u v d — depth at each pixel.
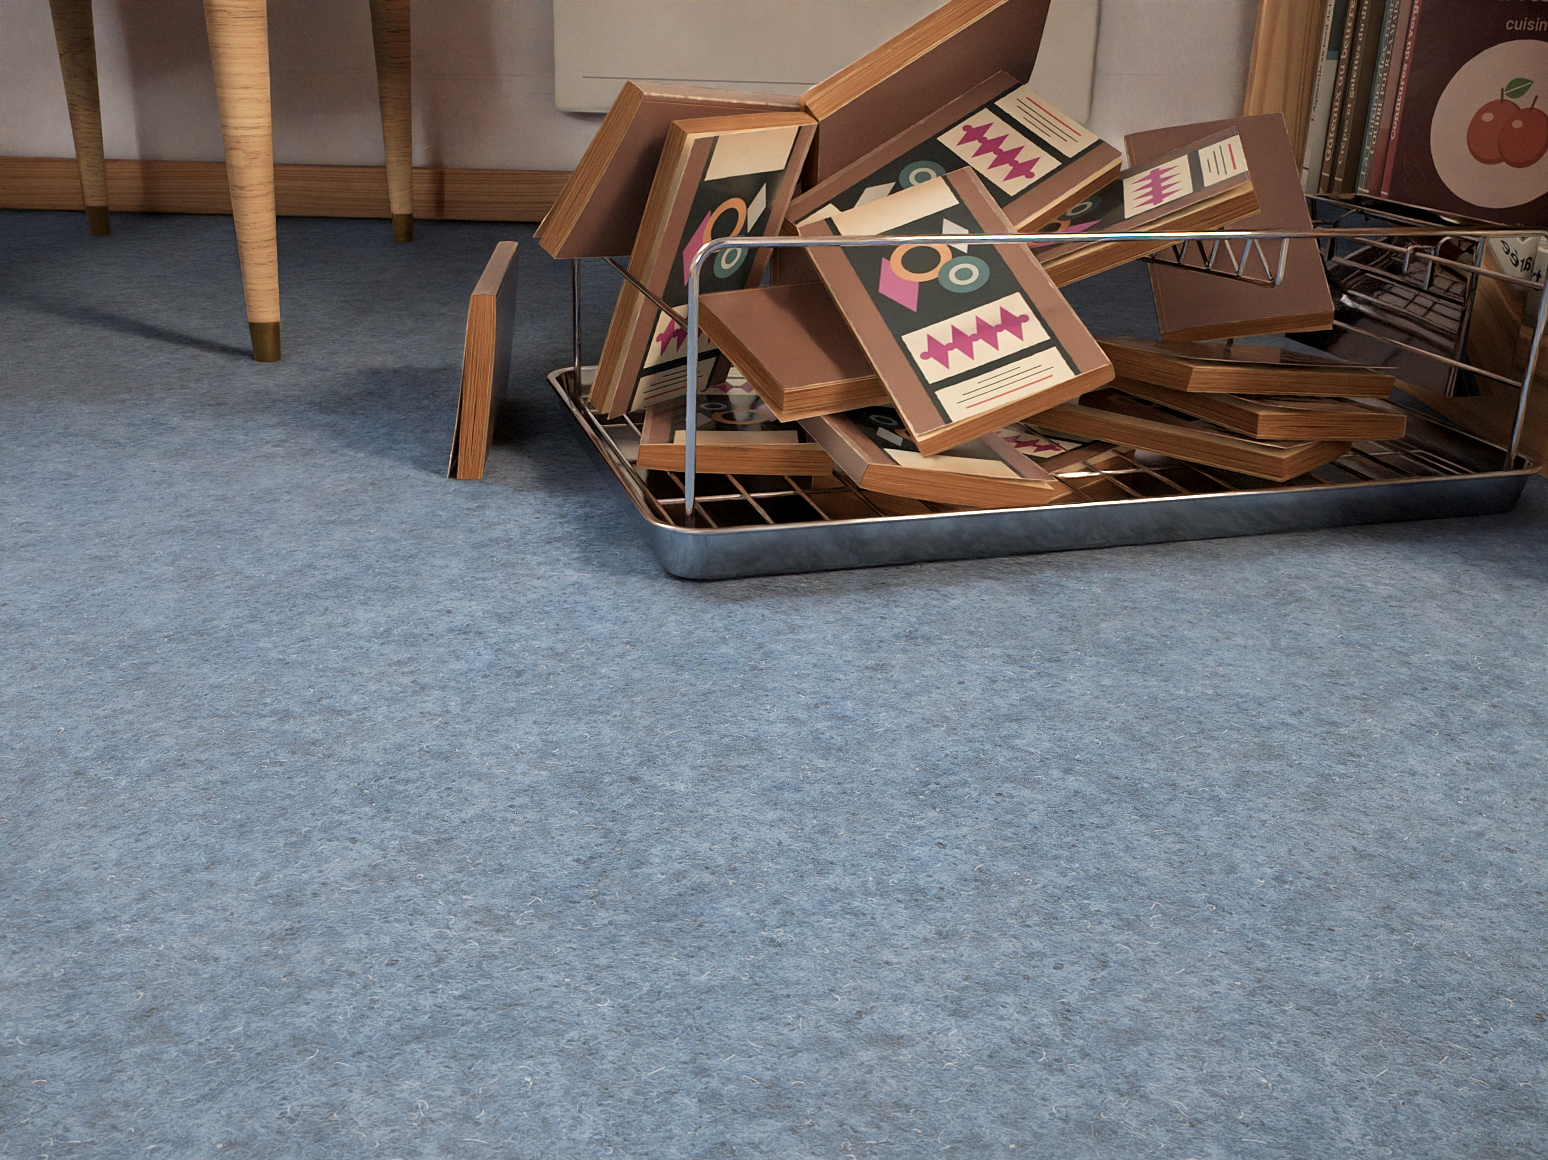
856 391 0.831
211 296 1.338
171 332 1.207
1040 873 0.515
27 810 0.533
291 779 0.558
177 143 1.729
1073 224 0.886
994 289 0.827
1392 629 0.721
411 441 0.954
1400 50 1.250
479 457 0.882
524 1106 0.402
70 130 1.720
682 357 0.909
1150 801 0.562
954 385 0.792
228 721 0.599
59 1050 0.417
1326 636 0.711
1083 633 0.705
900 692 0.641
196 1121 0.394
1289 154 1.041
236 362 1.125
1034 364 0.792
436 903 0.488
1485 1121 0.408
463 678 0.641
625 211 0.844
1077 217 0.893
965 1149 0.393
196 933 0.469
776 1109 0.404
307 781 0.557
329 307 1.310
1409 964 0.473
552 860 0.513
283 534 0.794
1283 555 0.810
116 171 1.727
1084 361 0.787
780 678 0.651
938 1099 0.410
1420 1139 0.401
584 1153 0.387
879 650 0.681
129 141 1.727
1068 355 0.792
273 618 0.693
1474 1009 0.453
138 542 0.777
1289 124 1.458
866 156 0.929
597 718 0.611
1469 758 0.602
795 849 0.524
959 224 0.860
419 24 1.692
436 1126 0.395
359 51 1.700
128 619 0.687
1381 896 0.508
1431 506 0.862
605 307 1.345
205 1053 0.418
